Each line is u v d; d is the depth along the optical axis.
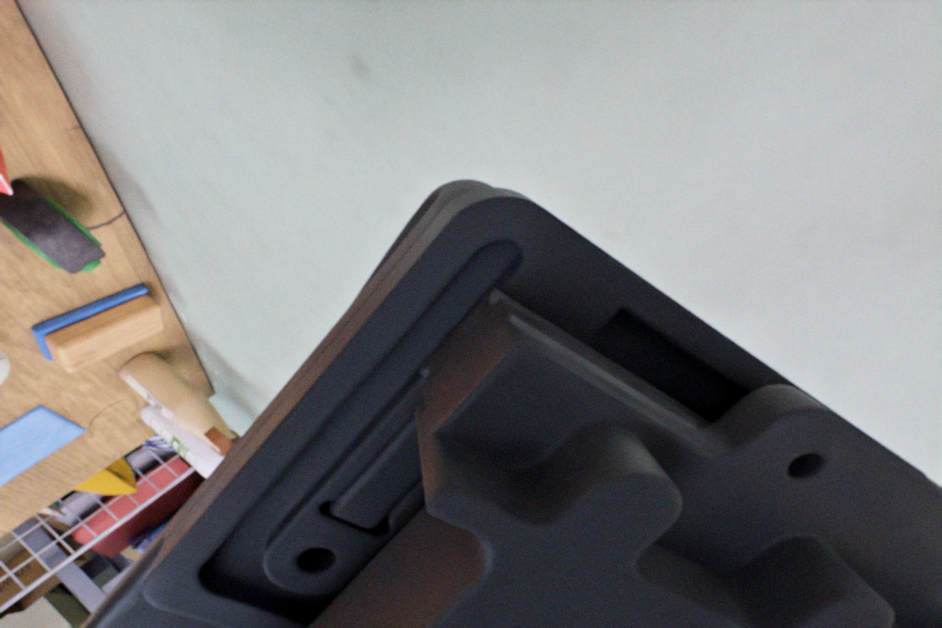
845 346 0.171
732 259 0.175
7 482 0.754
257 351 0.625
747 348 0.194
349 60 0.225
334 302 0.397
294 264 0.397
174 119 0.363
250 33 0.255
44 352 0.617
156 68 0.333
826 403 0.189
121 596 0.061
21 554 2.807
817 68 0.131
